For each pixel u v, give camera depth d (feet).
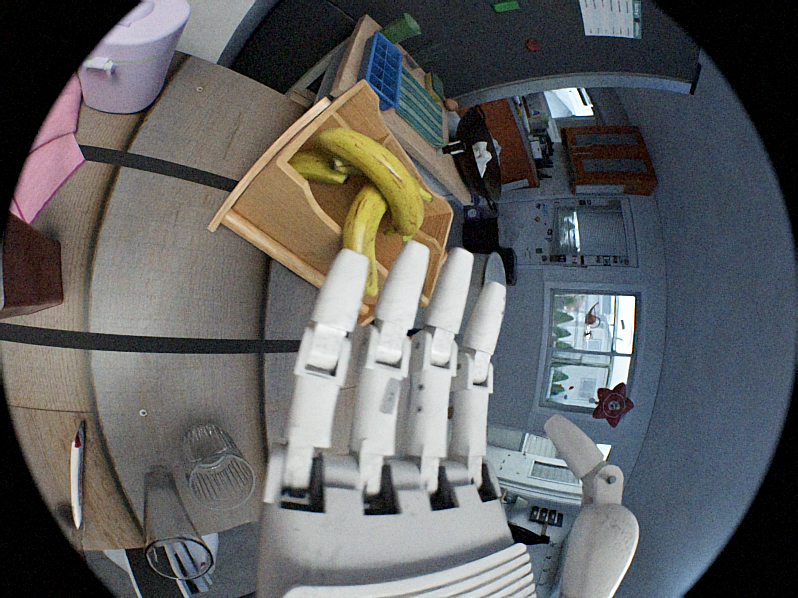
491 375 0.307
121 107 0.253
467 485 0.218
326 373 1.297
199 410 0.736
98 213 0.355
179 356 0.684
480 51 1.476
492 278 3.858
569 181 7.146
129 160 0.404
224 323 0.845
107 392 0.414
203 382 0.763
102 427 0.365
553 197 7.590
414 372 0.279
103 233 0.391
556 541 5.010
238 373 0.895
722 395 1.643
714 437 1.515
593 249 6.734
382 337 0.253
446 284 0.288
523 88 1.861
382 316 0.254
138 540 0.300
